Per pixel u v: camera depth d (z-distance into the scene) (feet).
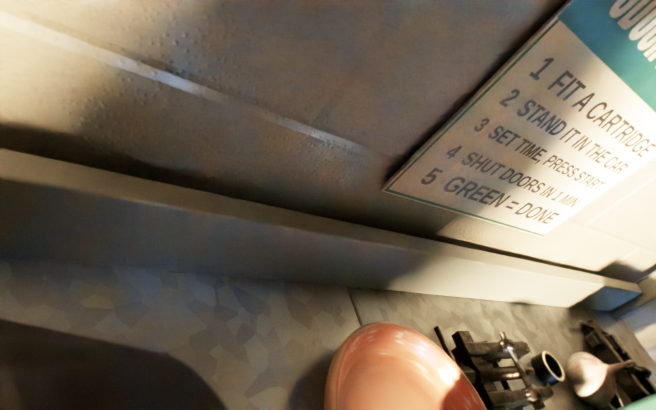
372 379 1.110
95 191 0.755
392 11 0.785
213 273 1.042
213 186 0.980
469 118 1.023
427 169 1.126
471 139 1.085
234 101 0.830
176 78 0.761
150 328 0.882
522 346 1.511
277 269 1.116
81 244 0.836
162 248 0.915
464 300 1.672
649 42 1.009
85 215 0.783
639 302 2.479
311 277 1.202
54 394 0.301
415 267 1.349
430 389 1.218
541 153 1.227
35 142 0.770
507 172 1.250
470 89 0.989
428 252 1.308
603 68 1.030
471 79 0.966
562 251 1.924
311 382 1.031
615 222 1.851
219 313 0.996
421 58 0.880
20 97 0.702
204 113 0.826
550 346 1.862
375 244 1.171
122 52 0.700
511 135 1.122
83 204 0.762
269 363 0.995
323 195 1.122
